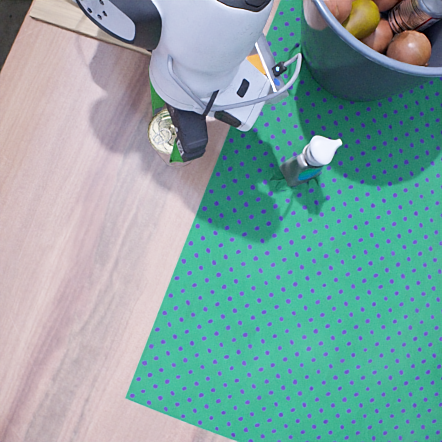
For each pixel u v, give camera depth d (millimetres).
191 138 479
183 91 383
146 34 318
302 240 718
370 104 724
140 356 716
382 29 648
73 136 731
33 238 726
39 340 720
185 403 711
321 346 711
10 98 735
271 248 718
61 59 736
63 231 725
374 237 716
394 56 624
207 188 723
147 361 715
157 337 716
